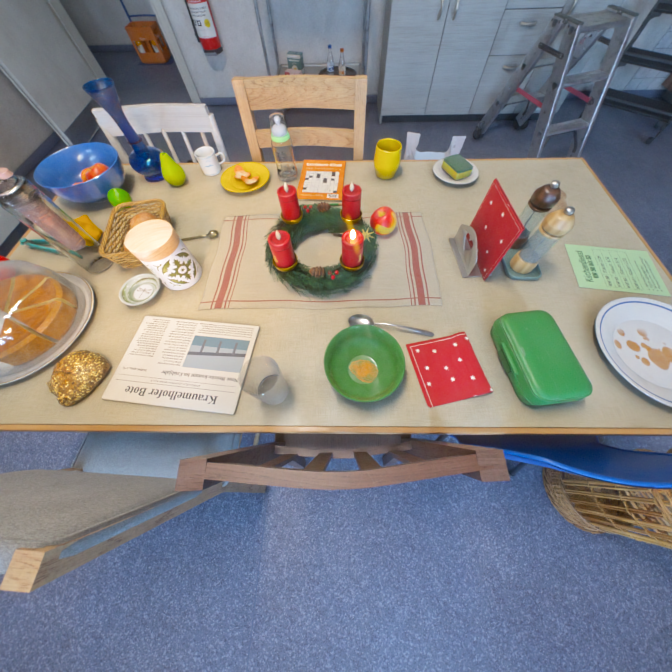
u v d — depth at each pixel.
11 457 1.167
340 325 0.618
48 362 0.569
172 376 0.557
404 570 0.964
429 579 0.951
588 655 0.857
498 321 0.559
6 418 0.530
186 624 0.907
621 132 2.323
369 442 0.755
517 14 1.840
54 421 0.526
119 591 0.951
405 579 0.952
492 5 1.805
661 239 1.713
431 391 0.539
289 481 0.315
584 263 0.691
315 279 0.608
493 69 2.097
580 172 0.877
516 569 0.960
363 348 0.574
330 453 0.621
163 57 3.170
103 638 0.895
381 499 1.068
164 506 0.475
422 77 2.144
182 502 0.529
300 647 0.877
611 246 0.719
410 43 1.971
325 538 1.012
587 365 0.561
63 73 2.190
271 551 0.996
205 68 2.455
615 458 0.604
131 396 0.539
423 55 2.029
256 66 2.440
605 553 0.976
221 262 0.714
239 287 0.673
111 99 0.706
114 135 0.919
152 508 0.447
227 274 0.694
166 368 0.566
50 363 0.585
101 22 3.233
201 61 2.412
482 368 0.562
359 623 0.901
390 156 0.800
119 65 3.235
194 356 0.578
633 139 2.268
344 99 0.819
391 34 1.931
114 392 0.543
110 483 0.522
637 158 2.137
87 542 0.334
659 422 0.505
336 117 2.537
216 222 0.793
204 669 0.857
